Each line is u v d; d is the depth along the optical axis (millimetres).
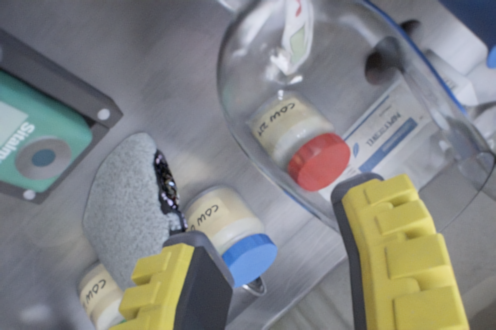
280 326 703
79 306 533
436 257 100
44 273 462
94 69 339
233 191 521
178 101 402
